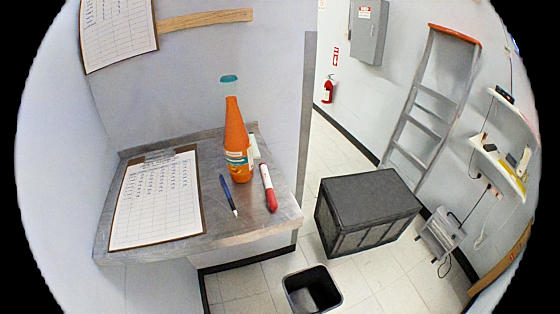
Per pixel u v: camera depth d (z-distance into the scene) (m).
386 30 1.380
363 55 1.640
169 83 0.467
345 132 2.437
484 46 0.610
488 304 0.359
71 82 0.277
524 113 0.430
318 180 1.861
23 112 0.094
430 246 1.173
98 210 0.357
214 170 0.487
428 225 1.259
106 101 0.416
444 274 1.008
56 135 0.230
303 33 0.502
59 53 0.196
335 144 2.328
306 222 1.500
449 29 0.773
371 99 1.856
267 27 0.464
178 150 0.550
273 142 0.703
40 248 0.108
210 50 0.455
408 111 1.321
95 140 0.396
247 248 1.099
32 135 0.143
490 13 0.369
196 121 0.561
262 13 0.437
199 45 0.437
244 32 0.455
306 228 1.457
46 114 0.190
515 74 0.417
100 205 0.371
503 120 0.644
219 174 0.476
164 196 0.410
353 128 2.265
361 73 1.887
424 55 1.044
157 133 0.535
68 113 0.276
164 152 0.517
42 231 0.136
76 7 0.185
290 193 0.429
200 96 0.521
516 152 0.563
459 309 0.722
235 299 1.035
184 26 0.382
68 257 0.192
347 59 2.031
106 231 0.323
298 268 1.208
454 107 0.903
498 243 0.676
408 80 1.359
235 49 0.476
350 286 1.084
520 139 0.513
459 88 0.937
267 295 1.063
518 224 0.496
